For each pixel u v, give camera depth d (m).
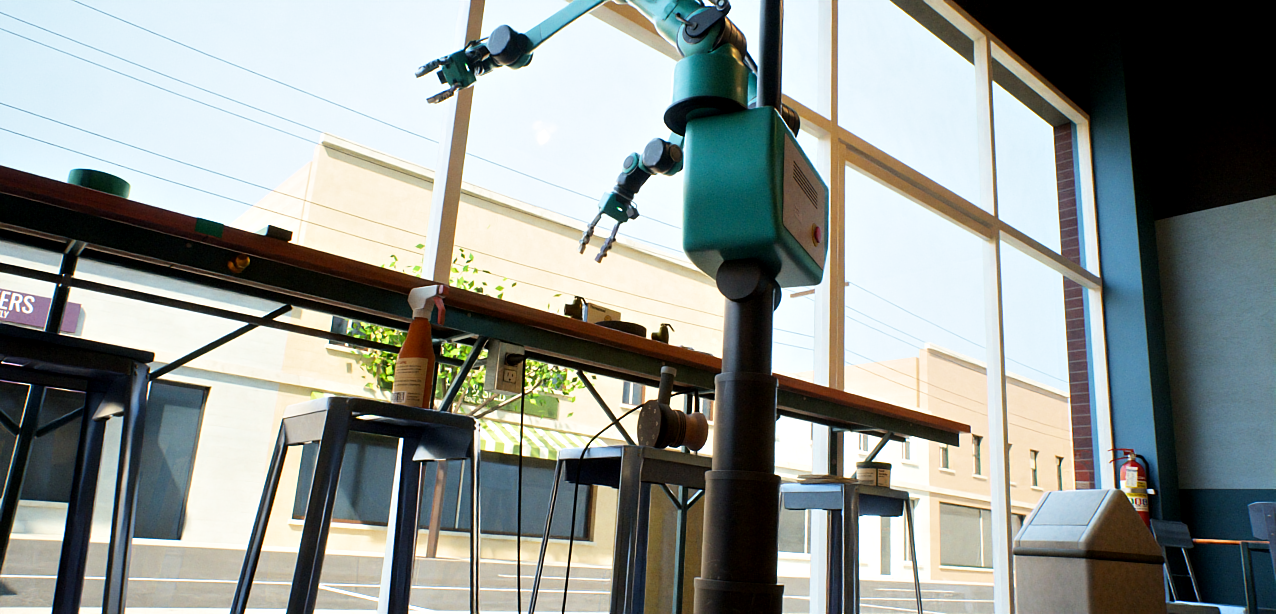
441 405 2.156
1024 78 5.168
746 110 1.595
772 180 1.542
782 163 1.589
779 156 1.575
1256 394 4.852
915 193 4.060
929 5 4.558
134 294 1.731
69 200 1.467
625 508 1.918
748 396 1.604
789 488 2.713
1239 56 5.292
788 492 2.715
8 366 1.449
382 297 1.863
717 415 1.633
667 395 2.111
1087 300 5.387
